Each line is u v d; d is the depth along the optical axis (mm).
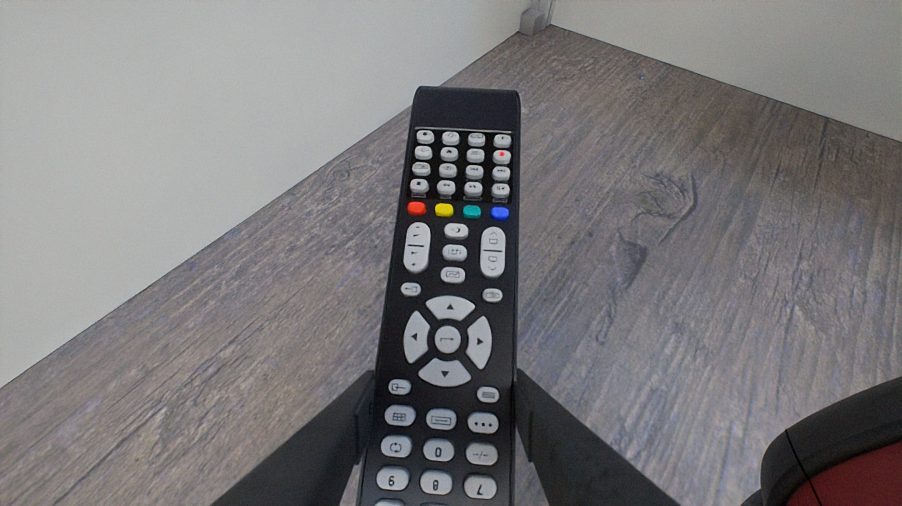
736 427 332
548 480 78
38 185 292
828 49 548
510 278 123
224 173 413
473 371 113
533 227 465
